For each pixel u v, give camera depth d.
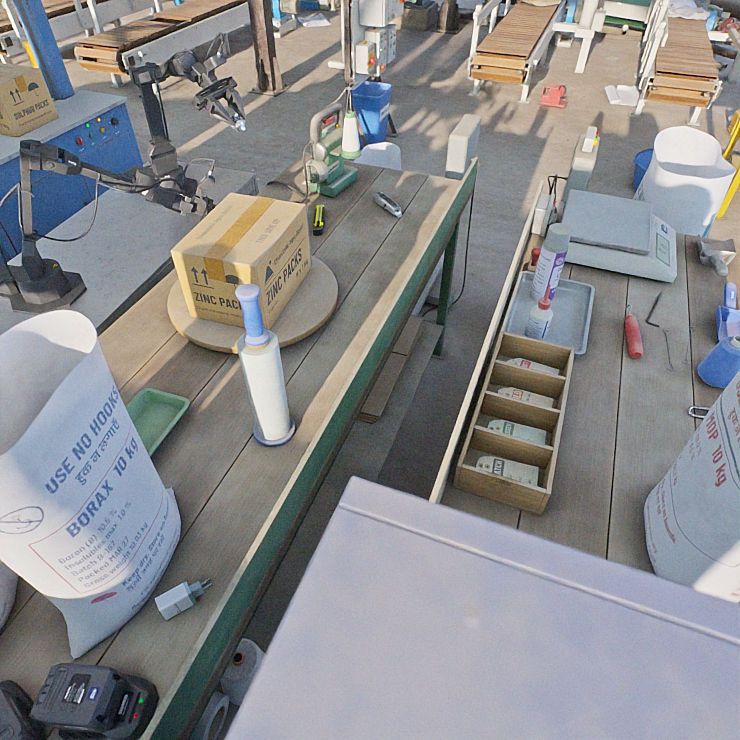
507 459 1.135
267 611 1.565
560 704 0.265
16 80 2.380
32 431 0.600
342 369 1.333
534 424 1.185
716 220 3.546
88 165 1.450
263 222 1.350
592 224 1.617
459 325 2.780
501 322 1.464
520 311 1.491
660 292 1.557
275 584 1.621
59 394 0.637
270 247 1.270
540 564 0.316
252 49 6.208
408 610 0.296
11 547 0.667
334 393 1.276
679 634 0.289
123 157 2.945
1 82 2.330
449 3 6.601
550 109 4.935
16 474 0.599
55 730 0.798
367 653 0.281
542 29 5.146
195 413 1.230
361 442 1.997
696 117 4.664
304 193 1.973
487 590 0.305
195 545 1.004
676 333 1.436
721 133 4.567
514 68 4.582
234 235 1.305
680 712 0.263
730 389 0.821
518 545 0.324
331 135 1.874
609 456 1.153
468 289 2.998
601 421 1.221
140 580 0.863
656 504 0.970
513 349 1.333
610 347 1.396
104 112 2.730
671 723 0.260
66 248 1.802
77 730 0.768
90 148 2.730
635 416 1.232
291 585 1.619
